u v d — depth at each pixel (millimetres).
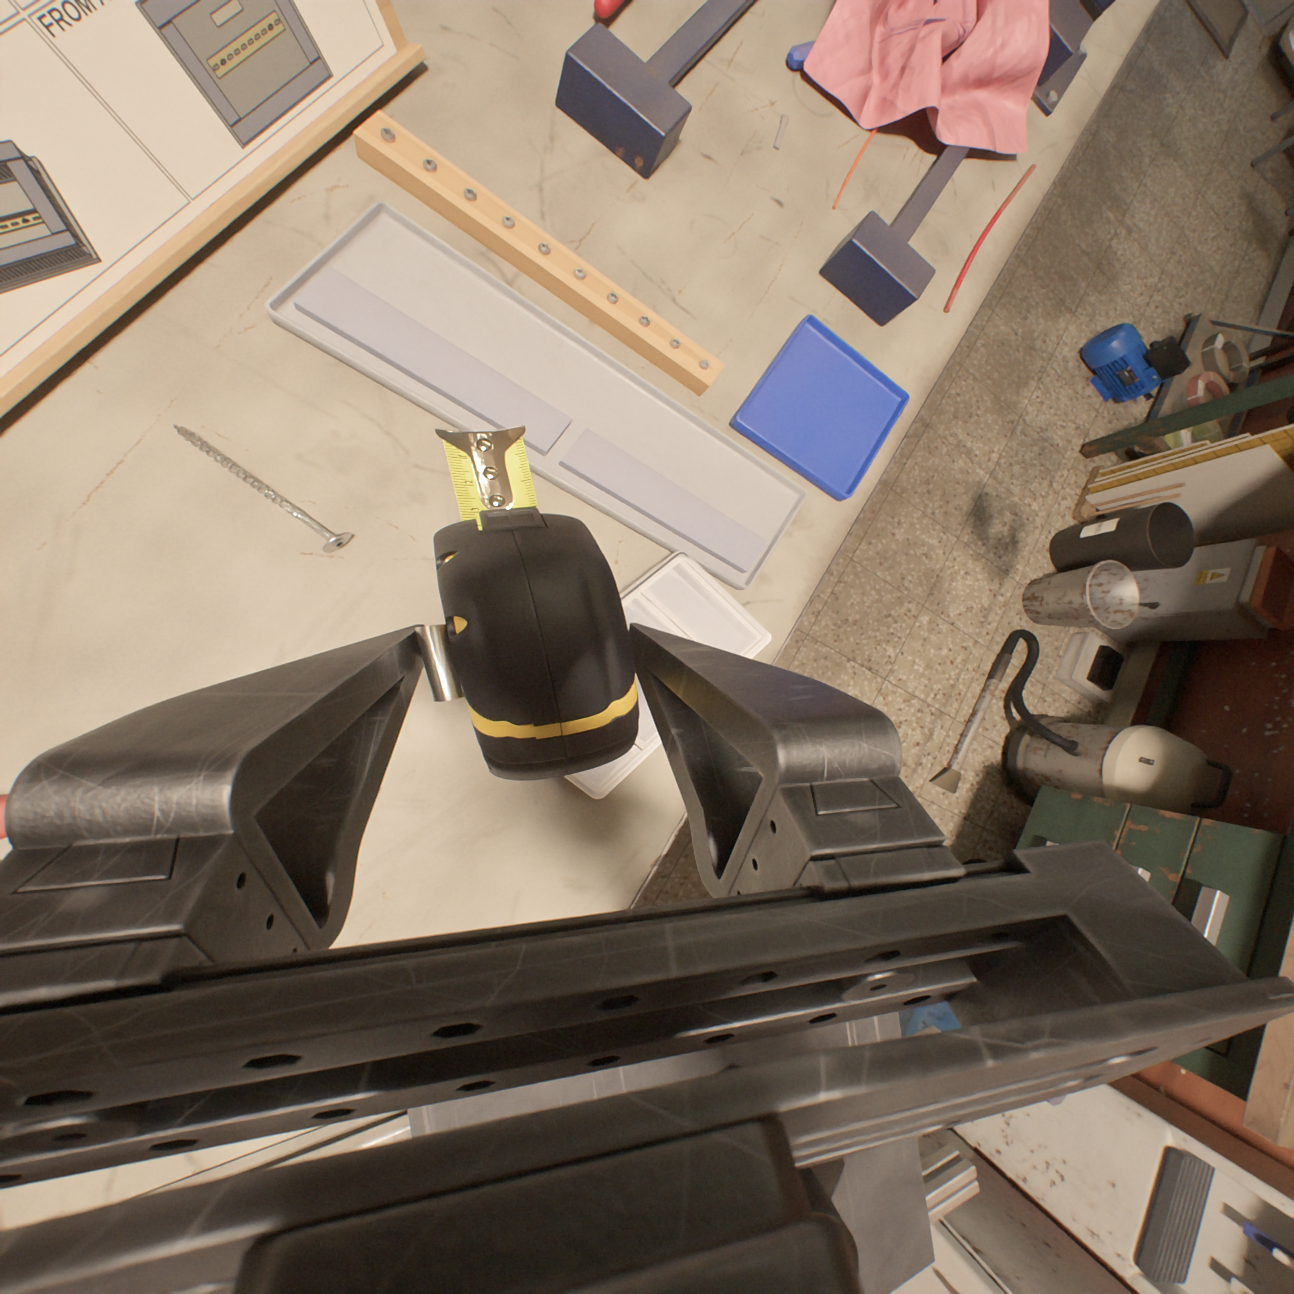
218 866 59
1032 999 72
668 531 471
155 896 55
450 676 123
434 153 398
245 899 65
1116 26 770
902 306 547
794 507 516
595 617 120
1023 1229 1238
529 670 115
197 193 343
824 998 77
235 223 367
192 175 337
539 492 436
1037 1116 1235
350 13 364
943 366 612
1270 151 2516
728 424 504
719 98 516
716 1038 77
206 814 61
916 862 70
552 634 116
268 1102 61
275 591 366
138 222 327
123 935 52
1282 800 1498
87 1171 61
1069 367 2004
